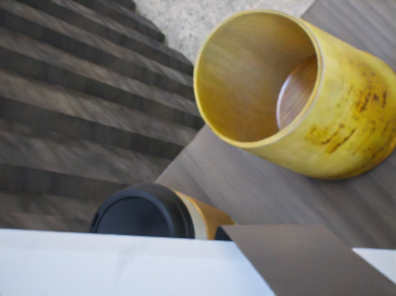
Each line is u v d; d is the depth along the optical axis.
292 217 0.515
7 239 0.074
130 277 0.069
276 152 0.403
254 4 1.635
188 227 0.439
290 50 0.481
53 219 0.672
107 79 1.123
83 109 0.947
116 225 0.452
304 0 1.582
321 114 0.391
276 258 0.068
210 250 0.075
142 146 1.037
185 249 0.075
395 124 0.475
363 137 0.444
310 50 0.492
